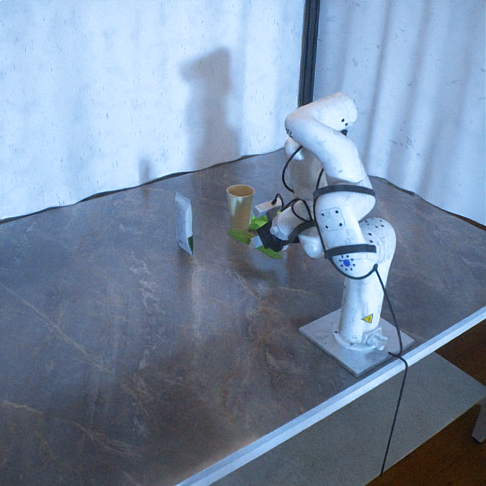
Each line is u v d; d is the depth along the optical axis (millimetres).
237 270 1728
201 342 1444
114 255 1777
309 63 2394
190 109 2210
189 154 2298
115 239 1860
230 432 1201
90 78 1937
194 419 1228
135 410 1243
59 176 1994
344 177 1267
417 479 2063
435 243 1900
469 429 2271
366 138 2334
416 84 2063
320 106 1301
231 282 1673
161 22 1999
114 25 1894
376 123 2250
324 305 1592
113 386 1303
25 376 1317
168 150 2256
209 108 2259
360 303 1367
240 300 1600
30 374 1323
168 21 2017
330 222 1237
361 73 2251
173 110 2190
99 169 2106
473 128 1925
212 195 2152
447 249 1869
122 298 1590
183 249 1820
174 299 1594
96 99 1981
